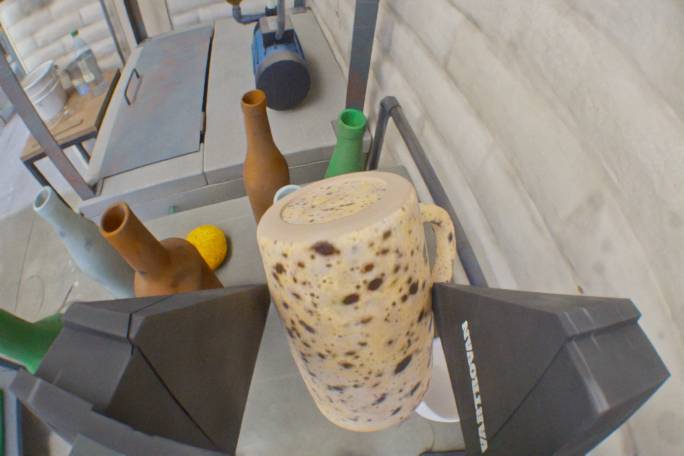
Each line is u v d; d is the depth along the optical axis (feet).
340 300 0.335
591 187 0.661
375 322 0.349
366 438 1.066
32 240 3.846
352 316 0.342
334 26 2.777
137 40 2.922
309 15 3.423
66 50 2.775
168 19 3.257
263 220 0.409
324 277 0.328
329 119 2.372
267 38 1.982
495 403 0.213
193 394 0.199
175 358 0.181
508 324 0.208
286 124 2.303
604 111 0.563
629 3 0.393
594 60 0.549
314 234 0.328
